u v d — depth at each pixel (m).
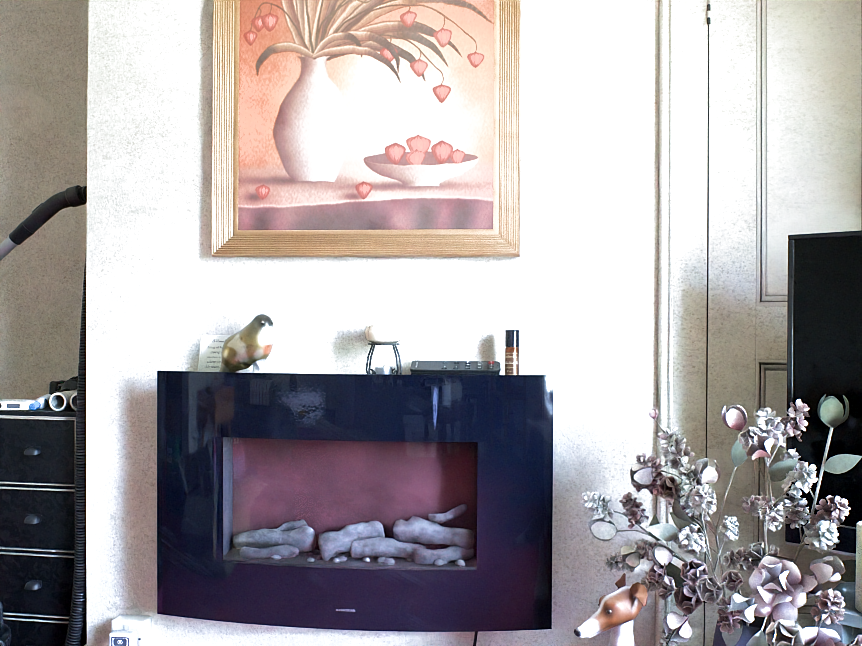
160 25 2.017
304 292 1.990
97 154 2.033
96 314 2.035
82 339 2.074
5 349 2.429
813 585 1.391
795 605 1.405
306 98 1.968
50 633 2.104
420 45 1.944
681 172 1.902
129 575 2.031
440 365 1.896
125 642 1.944
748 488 1.893
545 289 1.940
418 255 1.938
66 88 2.409
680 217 1.902
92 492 2.038
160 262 2.020
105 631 2.037
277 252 1.961
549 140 1.937
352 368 1.980
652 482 1.701
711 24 1.895
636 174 1.920
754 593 1.456
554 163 1.937
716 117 1.895
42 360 2.419
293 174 1.972
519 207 1.914
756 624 1.592
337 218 1.963
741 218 1.892
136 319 2.026
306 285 1.989
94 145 2.033
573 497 1.937
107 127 2.030
